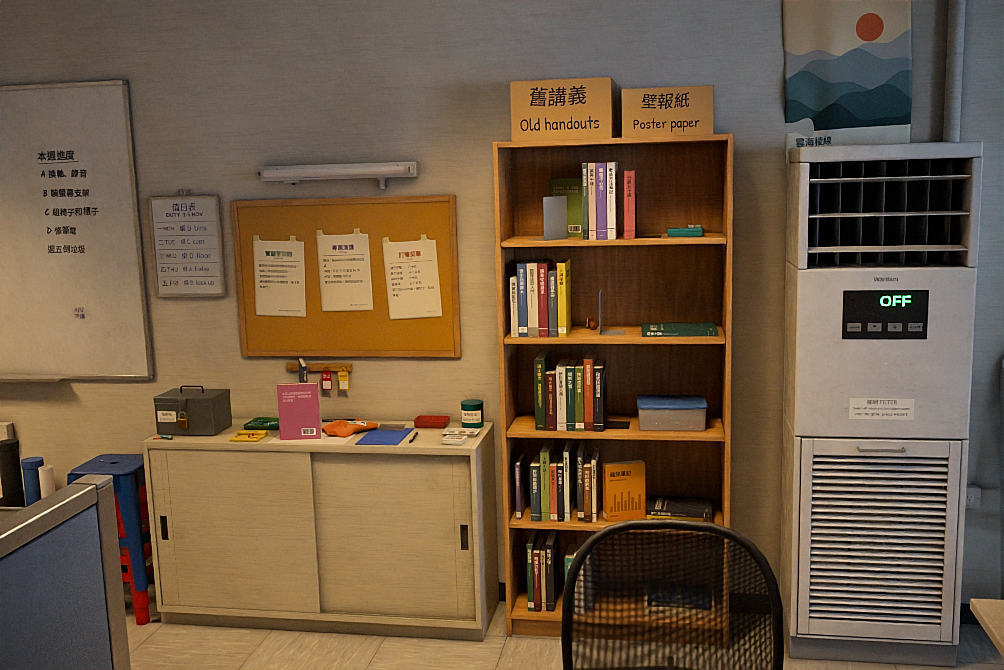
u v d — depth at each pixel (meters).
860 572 3.323
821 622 3.360
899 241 3.250
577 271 3.674
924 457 3.286
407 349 3.836
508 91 3.615
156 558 3.776
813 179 3.135
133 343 4.041
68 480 3.827
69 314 4.071
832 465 3.277
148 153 3.905
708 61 3.475
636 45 3.509
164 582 3.793
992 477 3.537
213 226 3.891
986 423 3.510
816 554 3.404
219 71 3.797
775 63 3.436
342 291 3.841
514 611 3.652
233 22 3.756
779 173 3.494
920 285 3.128
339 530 3.645
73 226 4.002
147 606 3.858
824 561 3.404
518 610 3.660
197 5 3.770
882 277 3.144
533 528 3.565
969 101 3.347
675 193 3.564
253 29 3.746
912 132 3.395
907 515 3.328
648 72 3.517
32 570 1.496
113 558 1.709
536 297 3.464
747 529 3.727
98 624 1.667
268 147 3.813
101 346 4.069
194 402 3.737
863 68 3.368
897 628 3.317
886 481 3.254
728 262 3.284
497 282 3.434
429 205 3.726
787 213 3.472
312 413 3.646
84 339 4.077
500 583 3.939
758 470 3.682
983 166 3.373
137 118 3.889
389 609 3.662
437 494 3.553
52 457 4.211
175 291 3.964
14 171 4.008
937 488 3.295
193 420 3.751
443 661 3.478
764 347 3.604
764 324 3.590
